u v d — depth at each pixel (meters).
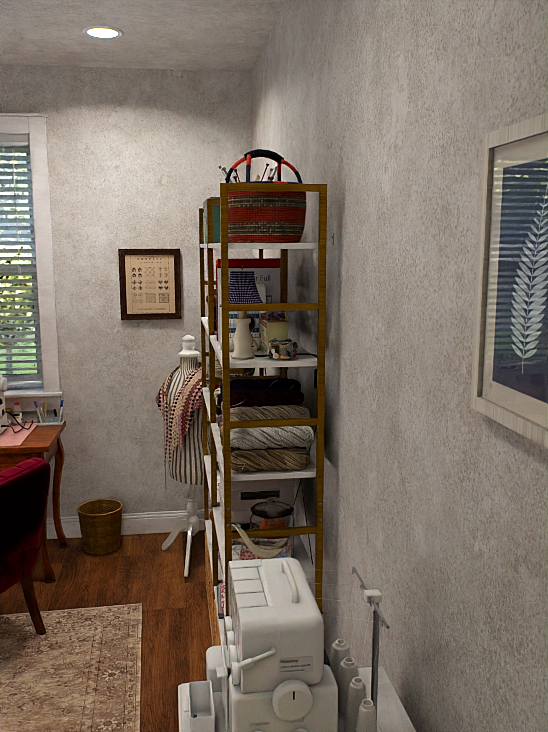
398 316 1.538
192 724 1.301
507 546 1.059
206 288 4.172
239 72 3.992
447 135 1.245
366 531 1.841
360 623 1.925
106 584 3.706
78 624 3.303
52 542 4.231
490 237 1.058
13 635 3.209
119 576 3.796
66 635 3.209
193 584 3.706
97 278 4.072
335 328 2.128
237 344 2.096
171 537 4.070
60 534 4.133
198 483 3.789
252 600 1.275
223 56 3.666
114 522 4.051
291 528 2.132
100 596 3.579
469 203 1.162
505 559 1.067
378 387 1.701
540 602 0.967
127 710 2.690
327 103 2.155
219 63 3.807
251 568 1.401
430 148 1.326
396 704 1.449
